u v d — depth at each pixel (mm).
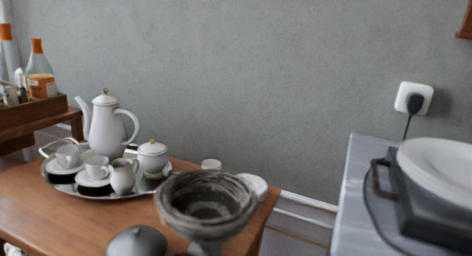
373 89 857
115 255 549
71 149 890
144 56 1131
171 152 1224
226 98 1050
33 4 1277
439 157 563
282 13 890
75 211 711
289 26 894
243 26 948
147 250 564
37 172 851
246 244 667
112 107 888
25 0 1289
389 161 616
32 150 1593
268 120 1014
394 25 787
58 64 1328
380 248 423
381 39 809
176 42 1059
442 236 407
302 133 981
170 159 1008
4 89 958
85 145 1009
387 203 537
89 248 609
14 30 1374
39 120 1041
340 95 898
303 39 890
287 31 900
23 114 984
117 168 749
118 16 1122
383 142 827
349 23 828
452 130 809
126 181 769
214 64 1028
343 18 830
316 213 1037
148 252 561
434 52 770
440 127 818
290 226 1095
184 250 632
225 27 972
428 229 412
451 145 600
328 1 832
